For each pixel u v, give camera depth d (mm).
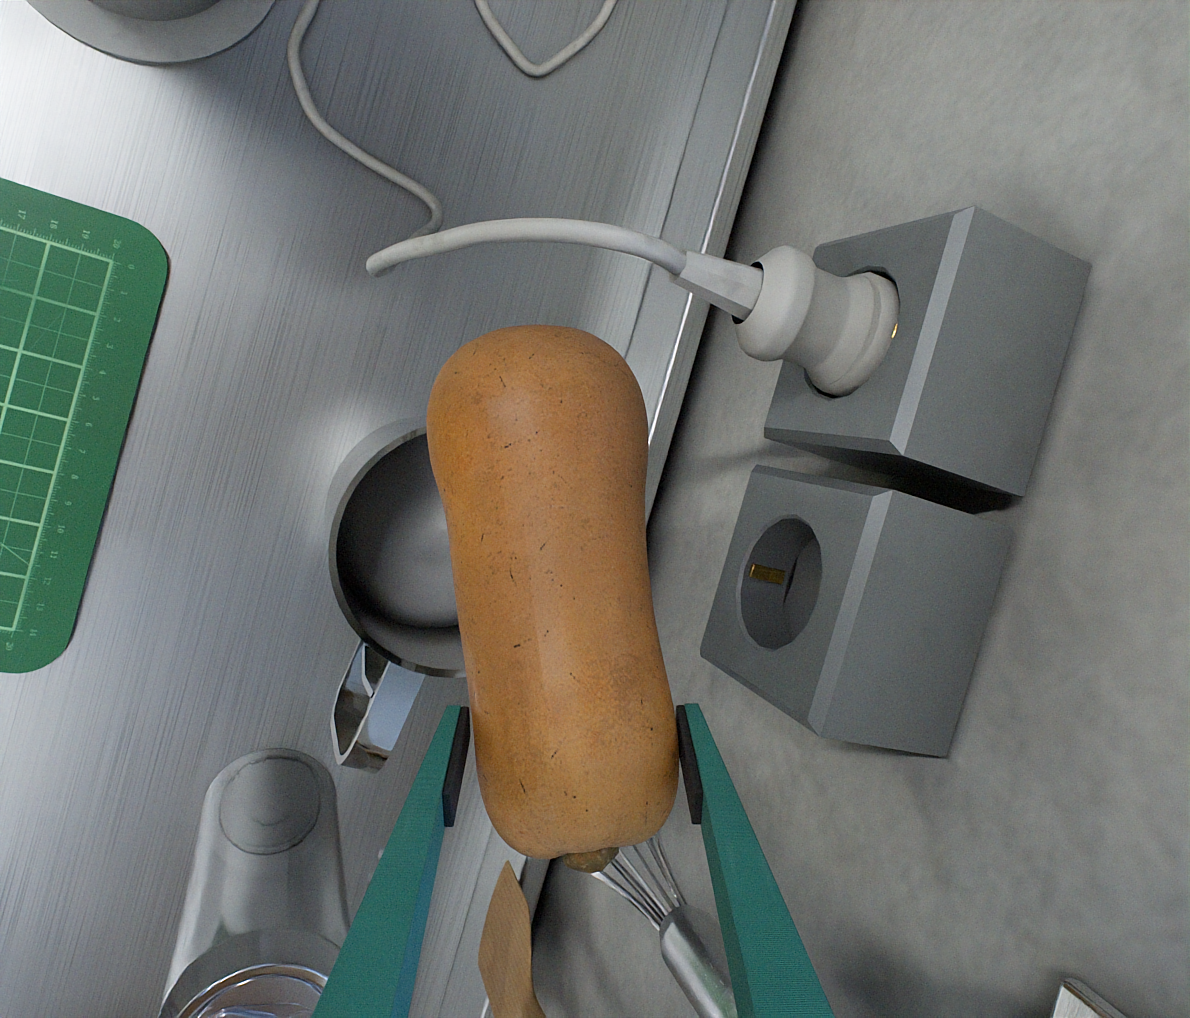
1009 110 276
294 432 414
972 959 209
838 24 396
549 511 190
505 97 429
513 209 438
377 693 343
